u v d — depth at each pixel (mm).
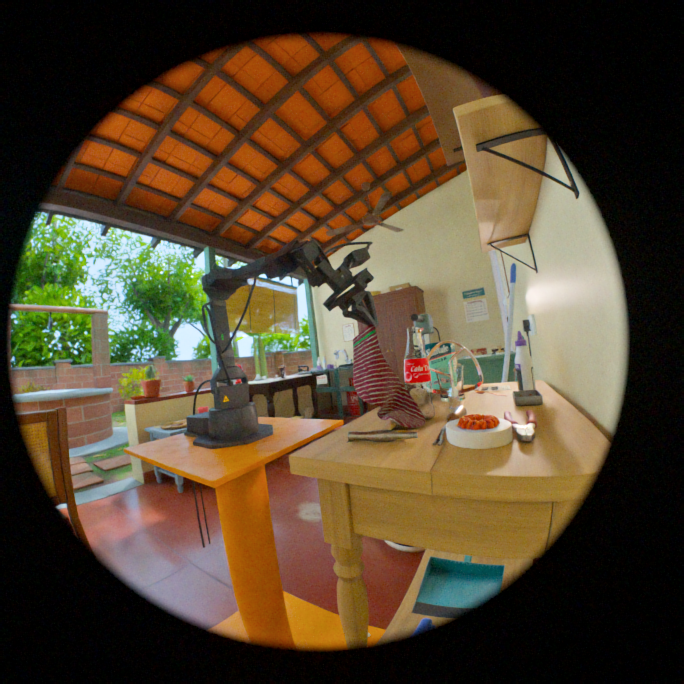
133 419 2339
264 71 1828
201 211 3071
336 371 4307
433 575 774
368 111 2432
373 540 1293
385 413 602
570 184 330
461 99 765
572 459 273
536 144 377
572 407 477
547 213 523
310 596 963
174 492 2075
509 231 753
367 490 415
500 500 280
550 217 509
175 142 2184
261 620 612
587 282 380
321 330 5178
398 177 3565
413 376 586
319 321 5204
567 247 446
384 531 398
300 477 2215
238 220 3473
